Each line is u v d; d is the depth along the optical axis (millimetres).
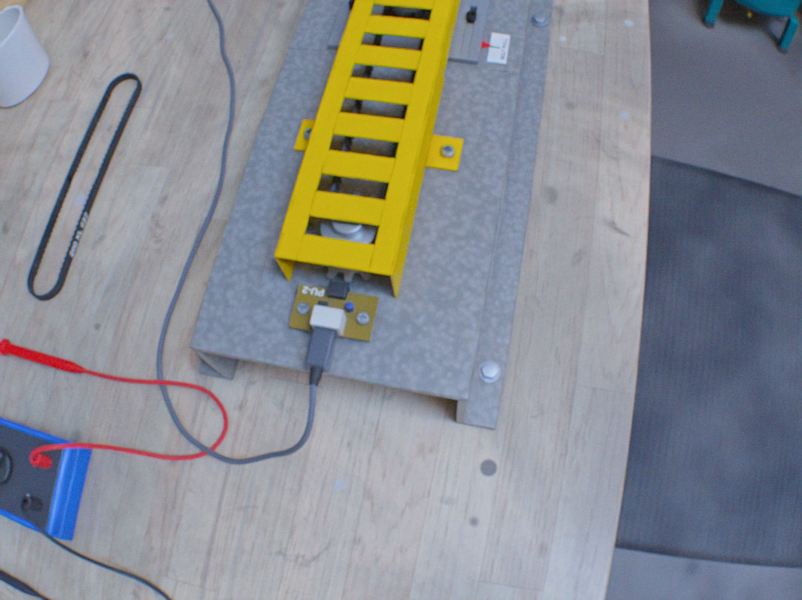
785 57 1692
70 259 548
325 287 441
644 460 1343
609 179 547
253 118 587
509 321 507
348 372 421
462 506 469
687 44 1707
